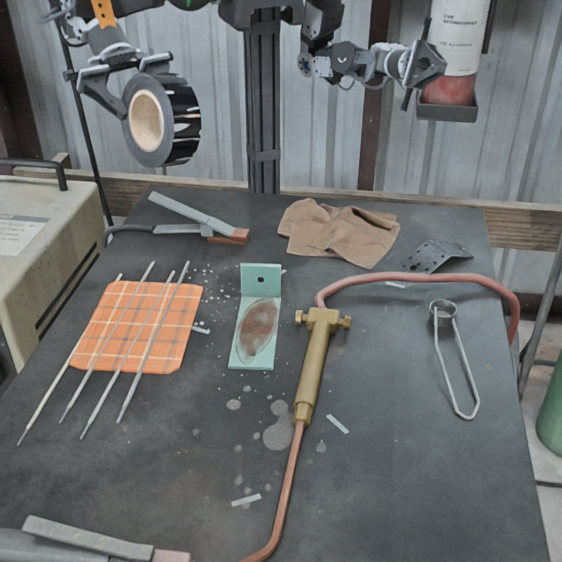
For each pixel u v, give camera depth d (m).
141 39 1.965
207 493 0.716
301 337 0.930
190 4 1.207
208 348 0.910
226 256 1.099
